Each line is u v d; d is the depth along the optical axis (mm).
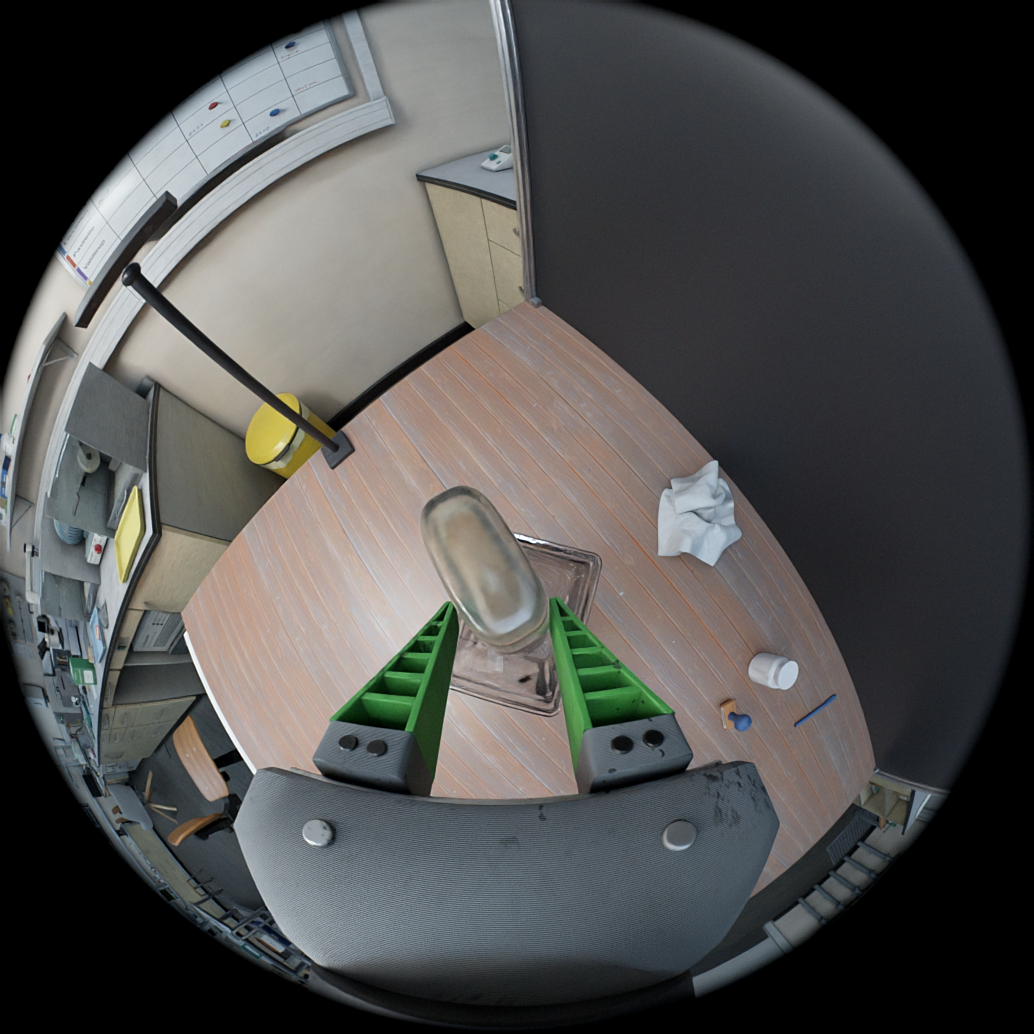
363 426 612
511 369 613
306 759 457
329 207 593
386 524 559
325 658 509
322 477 594
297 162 359
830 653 417
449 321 1390
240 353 790
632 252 356
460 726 467
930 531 151
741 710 424
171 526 486
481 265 909
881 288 98
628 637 483
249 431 928
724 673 448
